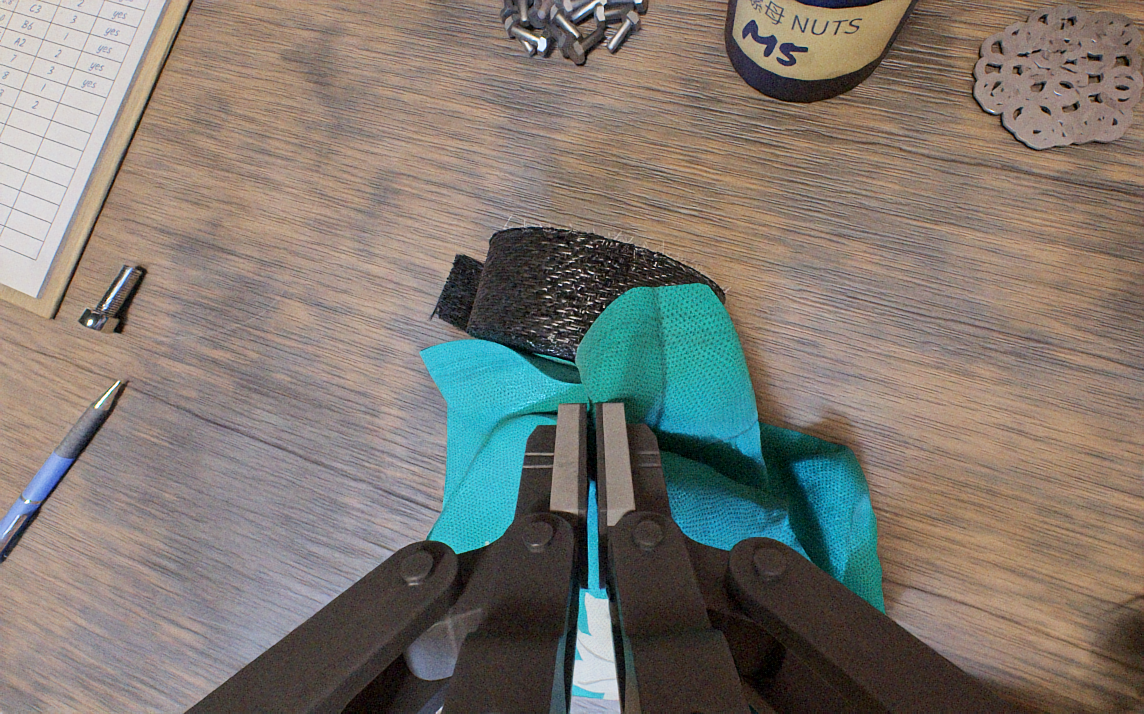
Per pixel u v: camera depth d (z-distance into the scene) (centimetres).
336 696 6.4
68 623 28.1
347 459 26.5
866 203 23.8
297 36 30.0
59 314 30.5
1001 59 23.2
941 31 24.2
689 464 15.8
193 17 31.4
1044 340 22.0
